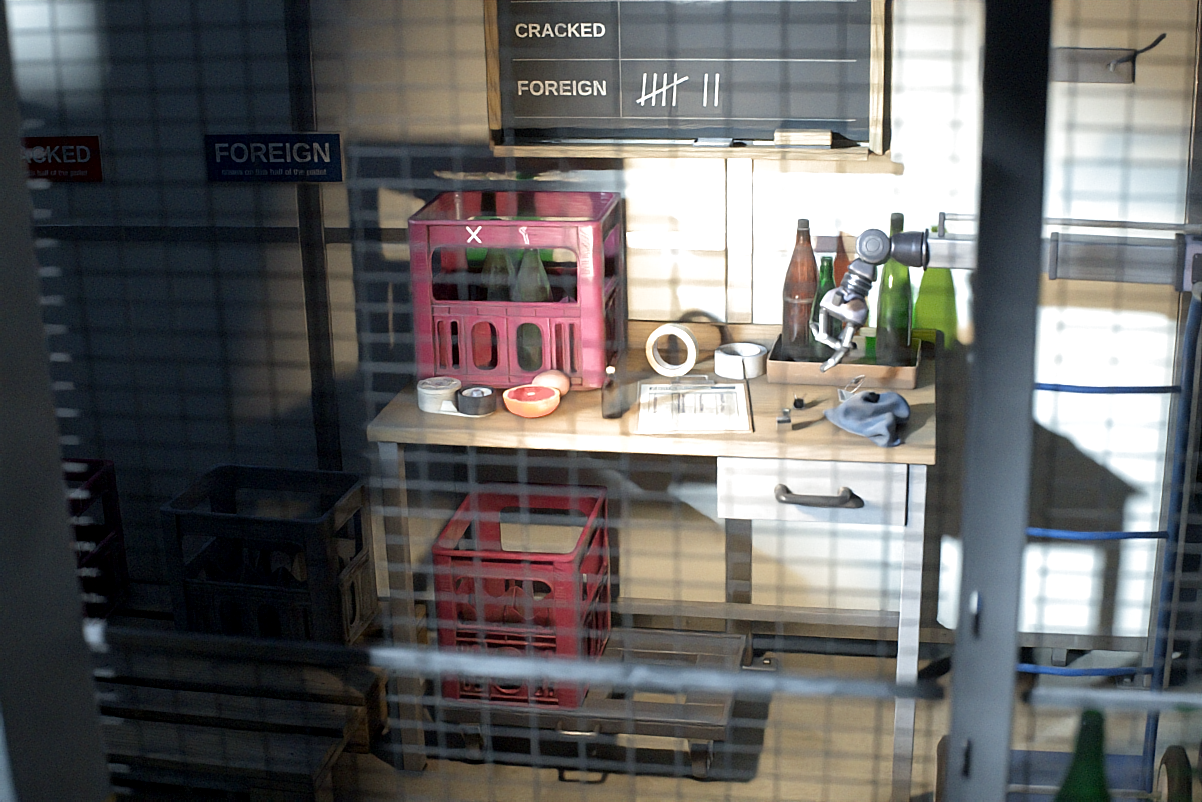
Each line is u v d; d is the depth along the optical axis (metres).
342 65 3.714
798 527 3.868
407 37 3.667
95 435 4.131
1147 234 3.511
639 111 3.610
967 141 3.520
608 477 3.914
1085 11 3.389
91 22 3.787
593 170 3.688
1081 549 3.761
